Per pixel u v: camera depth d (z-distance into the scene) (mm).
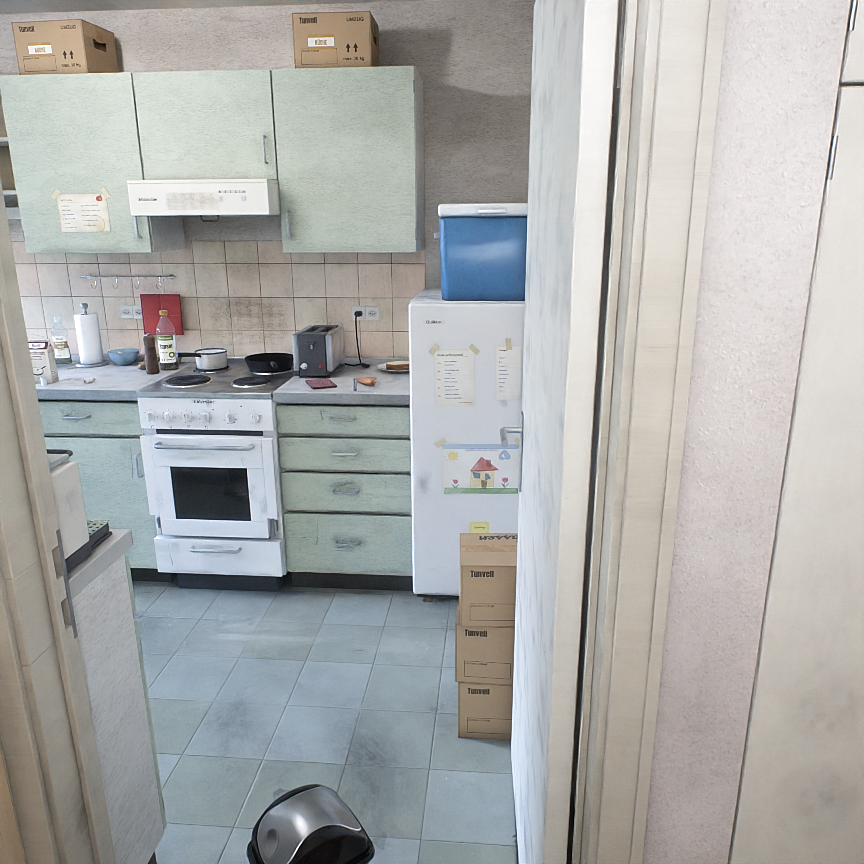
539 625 1326
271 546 2961
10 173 3234
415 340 2642
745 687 954
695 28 729
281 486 2936
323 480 2911
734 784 999
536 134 1481
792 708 959
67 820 1144
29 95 2809
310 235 2871
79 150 2853
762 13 731
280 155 2794
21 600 1022
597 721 990
